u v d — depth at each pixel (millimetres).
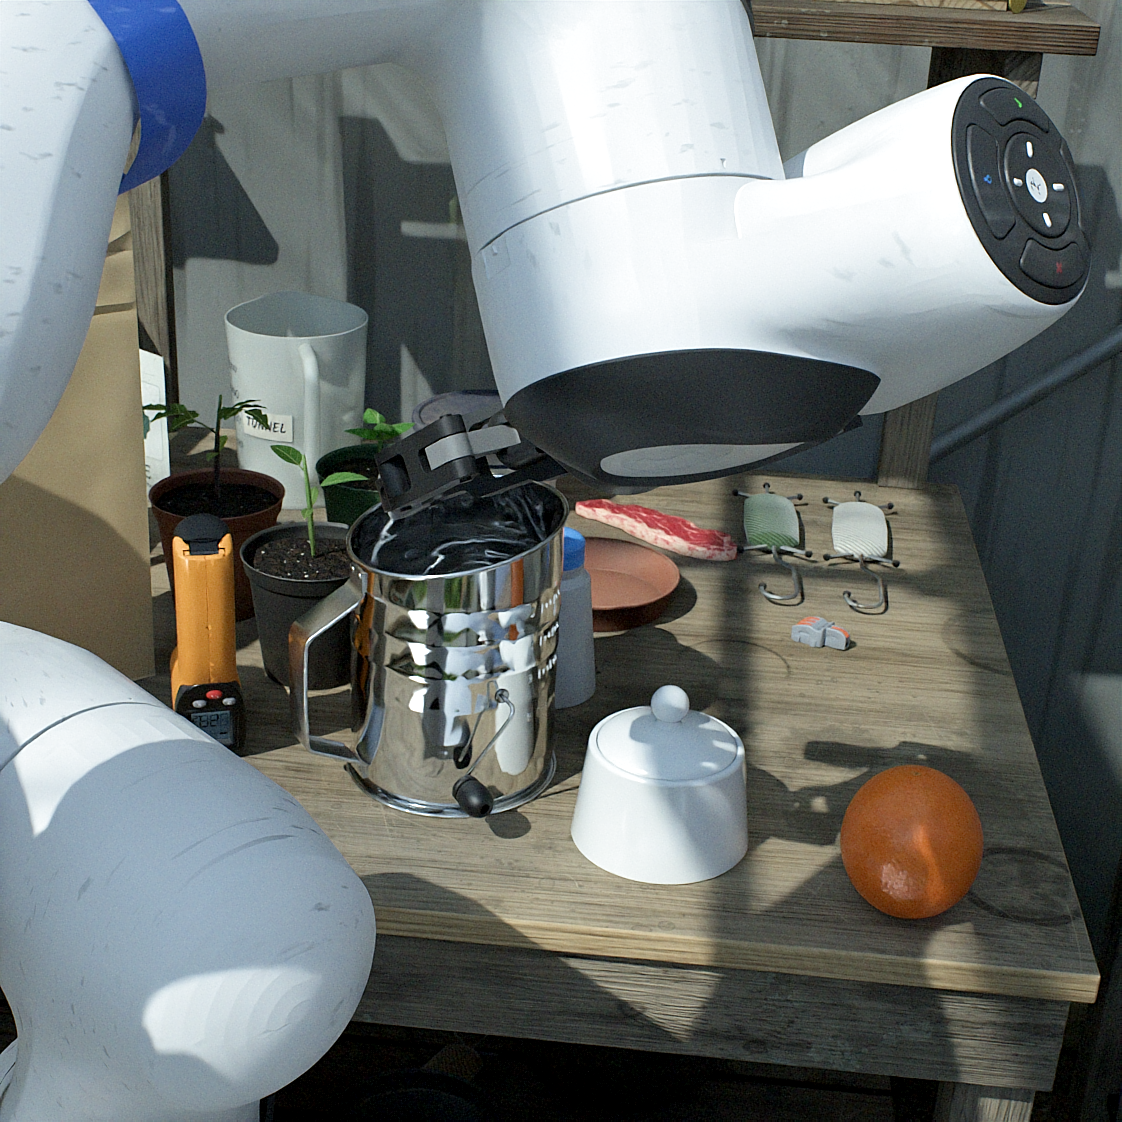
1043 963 905
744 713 1128
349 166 1783
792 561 1346
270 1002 551
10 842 586
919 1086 1920
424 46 504
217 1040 547
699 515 1420
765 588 1282
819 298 484
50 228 382
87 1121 608
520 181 488
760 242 479
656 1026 949
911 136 492
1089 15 1649
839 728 1116
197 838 561
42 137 387
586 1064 1467
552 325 482
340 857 588
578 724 1106
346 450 1291
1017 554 1883
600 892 945
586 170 478
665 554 1348
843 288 485
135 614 1114
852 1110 1504
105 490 1069
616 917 925
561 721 1109
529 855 974
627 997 943
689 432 487
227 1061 552
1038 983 902
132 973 544
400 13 477
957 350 516
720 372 478
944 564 1352
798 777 1060
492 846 980
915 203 484
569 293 478
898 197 484
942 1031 930
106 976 549
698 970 930
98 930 552
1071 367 1592
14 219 376
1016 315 498
